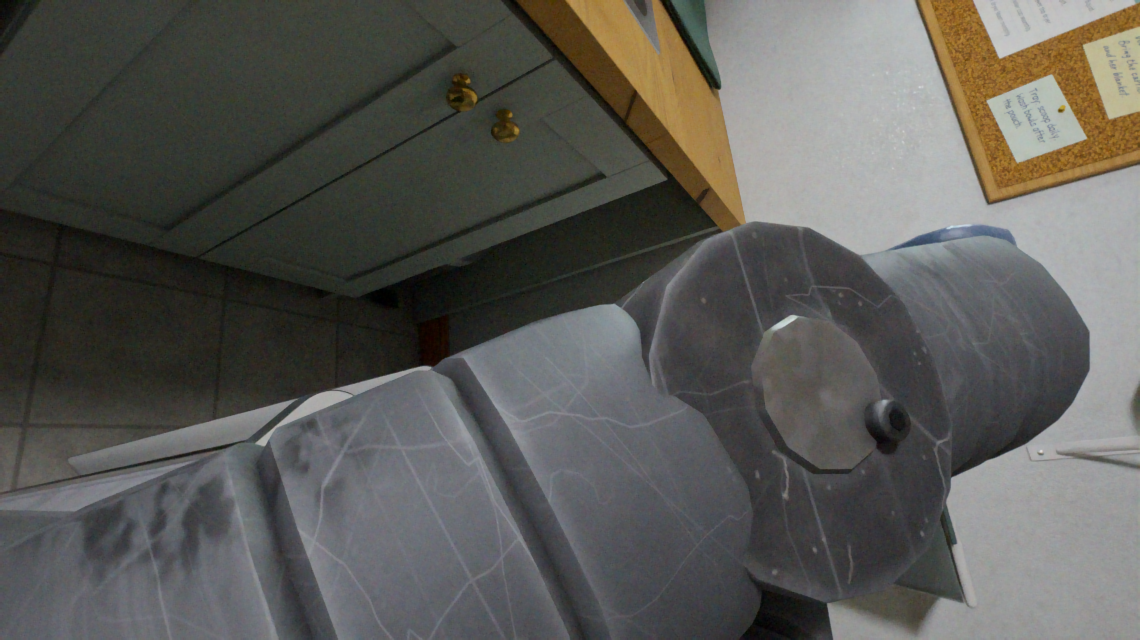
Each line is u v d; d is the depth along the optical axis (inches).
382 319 53.86
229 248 35.27
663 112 27.43
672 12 34.27
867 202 37.39
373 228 35.29
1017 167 32.68
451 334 56.17
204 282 40.16
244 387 40.89
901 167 36.68
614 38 23.13
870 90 38.70
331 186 29.47
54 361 31.89
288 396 43.68
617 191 33.22
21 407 30.24
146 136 24.56
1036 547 29.55
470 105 22.46
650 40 28.33
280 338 44.24
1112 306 29.77
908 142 36.75
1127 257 29.83
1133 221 29.98
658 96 27.31
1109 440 28.75
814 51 41.42
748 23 44.84
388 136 25.82
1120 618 27.40
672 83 30.75
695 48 37.26
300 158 26.78
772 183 41.20
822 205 38.95
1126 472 28.27
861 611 33.17
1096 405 29.36
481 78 22.74
